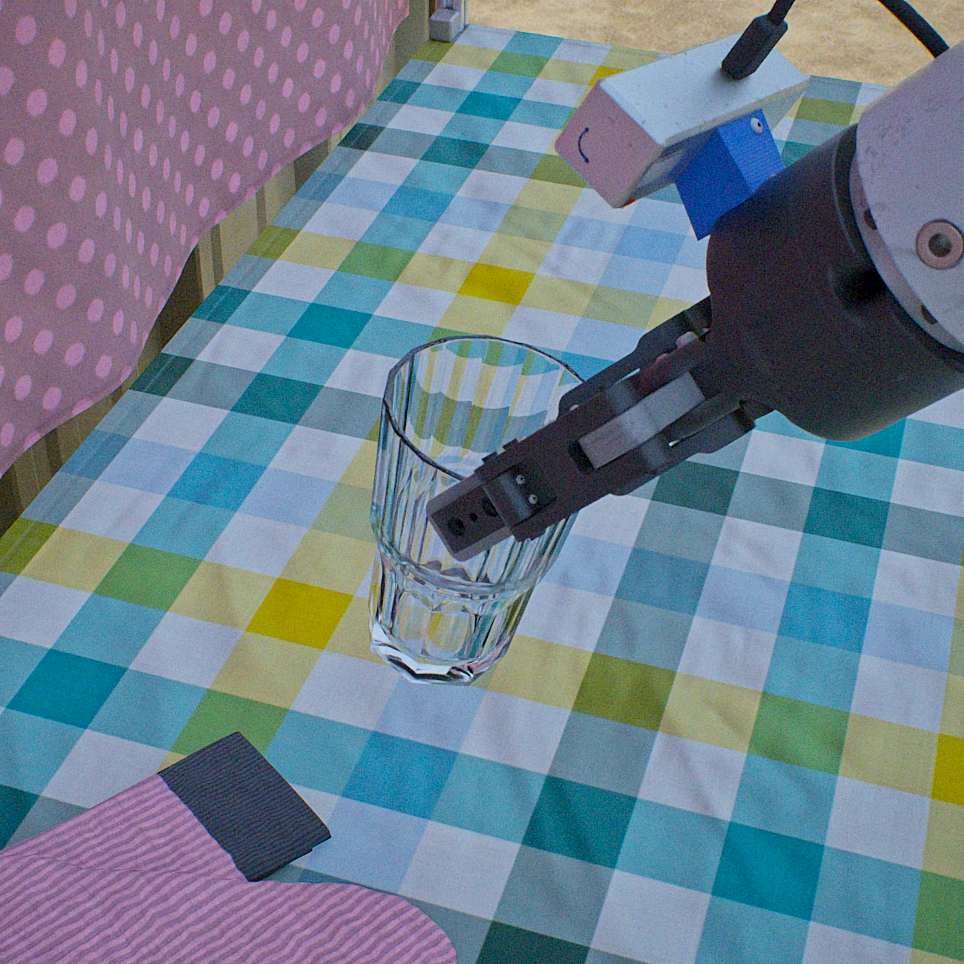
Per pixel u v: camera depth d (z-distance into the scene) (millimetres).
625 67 1196
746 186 437
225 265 1459
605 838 634
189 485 800
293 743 669
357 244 986
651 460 418
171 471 808
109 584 742
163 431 834
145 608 730
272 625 724
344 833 633
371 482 805
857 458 830
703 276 967
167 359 885
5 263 758
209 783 640
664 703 692
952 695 700
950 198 379
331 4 1045
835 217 403
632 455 420
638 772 661
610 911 607
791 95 468
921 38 424
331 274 958
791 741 676
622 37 3214
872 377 415
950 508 800
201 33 923
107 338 842
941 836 639
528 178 1058
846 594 749
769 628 730
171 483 801
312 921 590
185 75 919
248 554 761
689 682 702
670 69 435
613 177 421
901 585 754
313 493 797
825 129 1124
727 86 445
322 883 604
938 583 756
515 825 638
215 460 816
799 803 650
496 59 1202
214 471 809
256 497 794
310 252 978
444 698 691
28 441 819
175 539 768
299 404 855
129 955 573
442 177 1056
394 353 895
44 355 806
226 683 695
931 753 673
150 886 590
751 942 598
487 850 628
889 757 671
